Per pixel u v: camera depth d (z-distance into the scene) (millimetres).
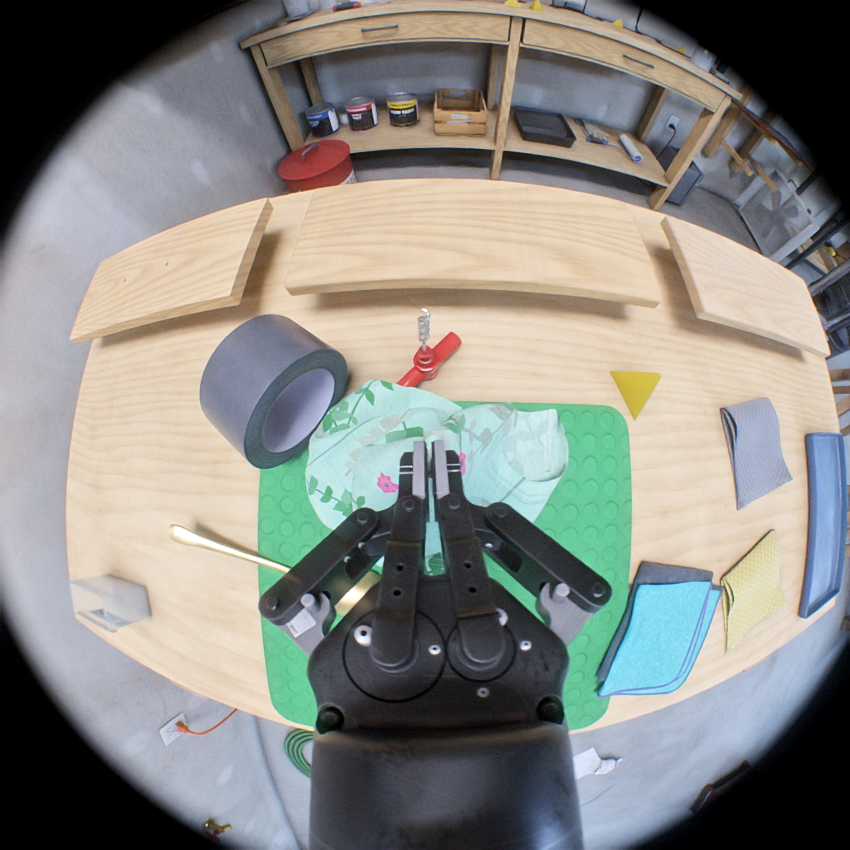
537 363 296
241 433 182
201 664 239
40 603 216
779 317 231
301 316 314
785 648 727
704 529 255
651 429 279
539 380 292
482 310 309
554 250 245
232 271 253
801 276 1194
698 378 289
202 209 663
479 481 244
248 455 198
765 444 258
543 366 295
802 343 226
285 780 737
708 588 230
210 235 268
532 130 1081
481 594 88
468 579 93
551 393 290
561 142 1038
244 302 323
